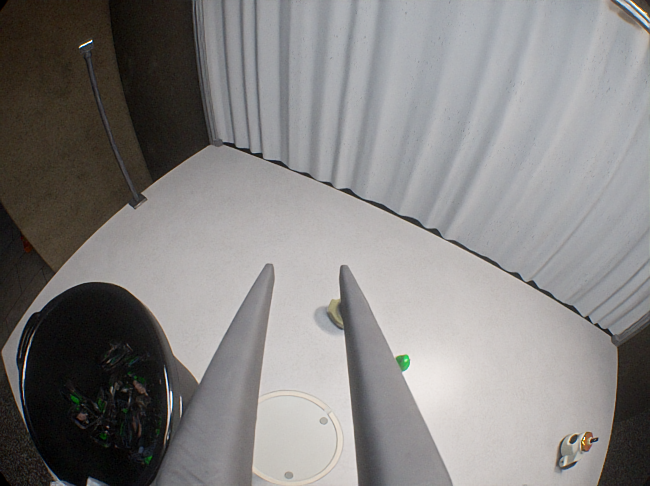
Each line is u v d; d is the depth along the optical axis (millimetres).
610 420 325
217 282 625
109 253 643
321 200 835
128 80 1197
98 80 1078
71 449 160
